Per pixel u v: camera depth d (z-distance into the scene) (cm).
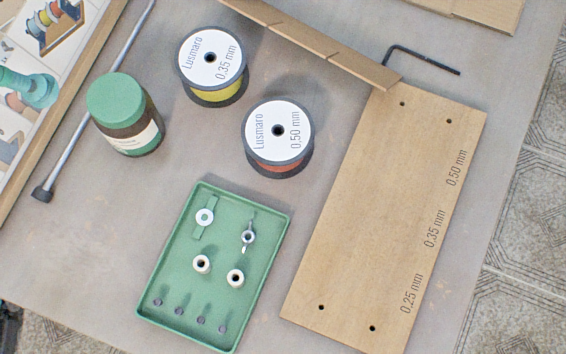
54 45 78.6
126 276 75.0
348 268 73.6
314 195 77.9
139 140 74.0
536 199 160.4
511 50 83.7
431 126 78.7
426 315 73.8
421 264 73.7
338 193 76.2
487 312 152.3
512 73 82.7
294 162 73.5
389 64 83.1
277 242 75.7
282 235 74.5
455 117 79.0
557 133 165.5
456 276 75.1
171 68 82.9
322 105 81.4
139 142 74.5
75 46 81.0
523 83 82.3
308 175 78.7
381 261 73.8
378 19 85.0
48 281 74.9
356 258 73.9
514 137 80.2
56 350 149.6
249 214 76.8
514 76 82.6
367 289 72.9
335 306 72.3
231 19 85.0
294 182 78.4
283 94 81.8
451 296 74.4
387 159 77.4
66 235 76.5
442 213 75.5
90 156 79.4
